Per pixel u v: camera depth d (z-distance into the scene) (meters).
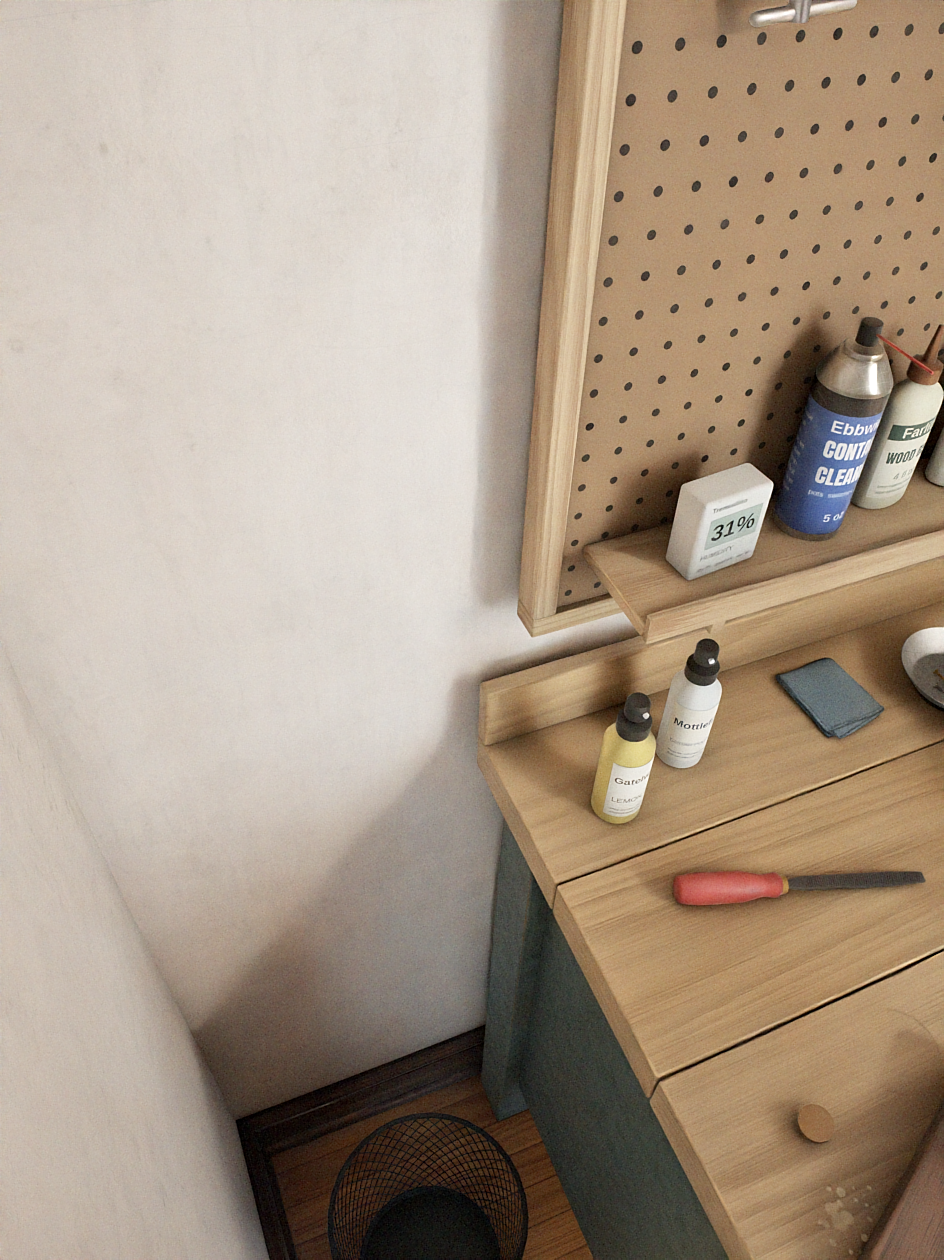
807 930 0.738
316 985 1.140
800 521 0.714
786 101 0.525
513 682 0.818
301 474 0.630
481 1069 1.499
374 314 0.570
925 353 0.674
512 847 0.952
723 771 0.844
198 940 0.972
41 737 0.682
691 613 0.656
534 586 0.720
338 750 0.845
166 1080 0.805
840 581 0.701
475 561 0.748
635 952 0.723
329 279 0.544
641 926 0.738
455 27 0.476
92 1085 0.526
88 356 0.521
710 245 0.574
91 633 0.652
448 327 0.596
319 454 0.624
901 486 0.742
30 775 0.604
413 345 0.595
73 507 0.581
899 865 0.779
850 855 0.785
